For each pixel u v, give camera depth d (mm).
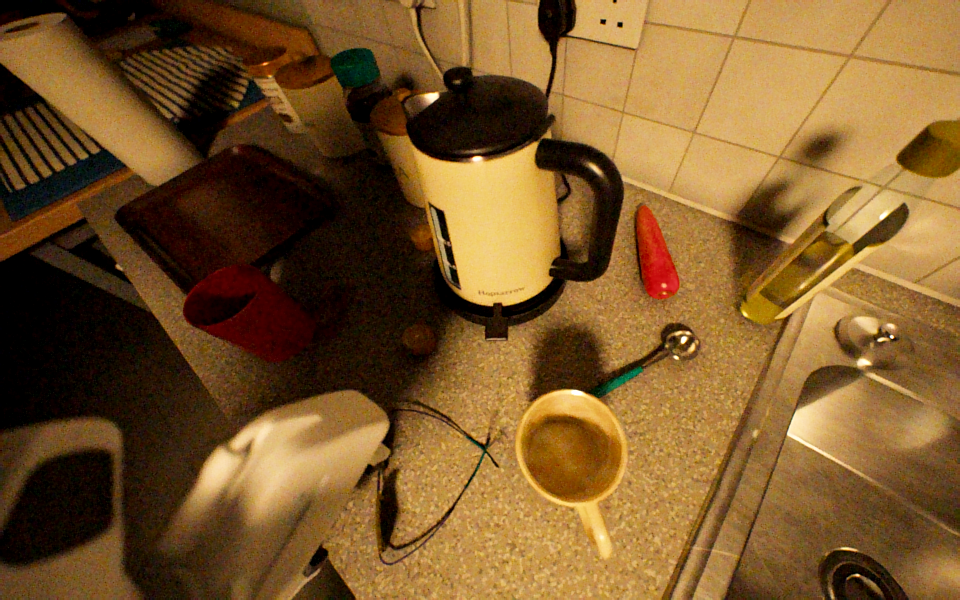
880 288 385
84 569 102
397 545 289
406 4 510
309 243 506
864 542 393
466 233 293
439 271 429
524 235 303
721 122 385
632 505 291
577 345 378
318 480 166
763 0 297
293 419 144
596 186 245
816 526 404
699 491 292
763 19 306
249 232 524
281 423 139
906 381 325
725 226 455
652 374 352
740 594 377
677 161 451
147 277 495
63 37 460
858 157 332
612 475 235
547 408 282
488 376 367
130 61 1005
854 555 386
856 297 377
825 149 344
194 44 1069
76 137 763
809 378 338
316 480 160
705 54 350
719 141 401
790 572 384
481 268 327
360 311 429
